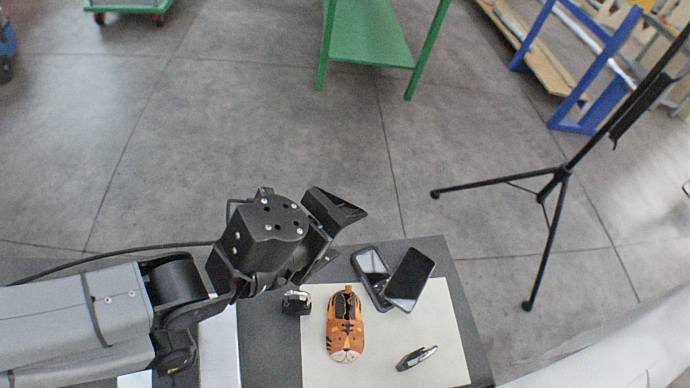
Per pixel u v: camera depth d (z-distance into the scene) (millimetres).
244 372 459
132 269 256
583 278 1431
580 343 666
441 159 1746
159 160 1348
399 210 1469
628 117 894
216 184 1342
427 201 1538
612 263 1531
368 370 503
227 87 1748
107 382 388
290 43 2168
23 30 1713
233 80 1796
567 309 1304
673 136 2829
